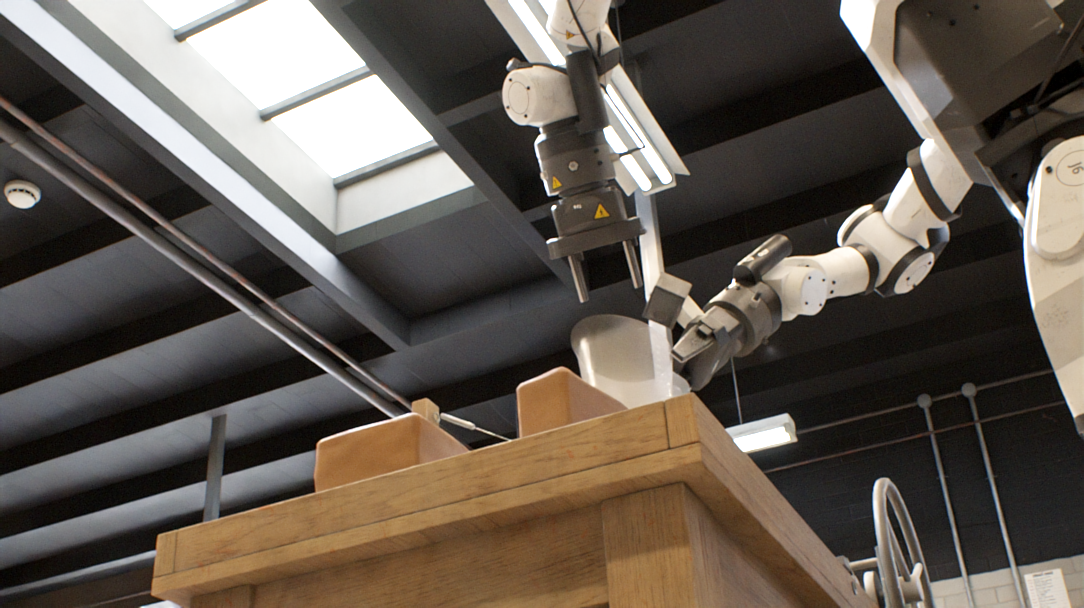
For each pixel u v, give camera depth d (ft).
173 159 13.741
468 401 19.300
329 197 16.594
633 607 3.628
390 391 18.381
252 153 15.133
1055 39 4.326
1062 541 17.691
